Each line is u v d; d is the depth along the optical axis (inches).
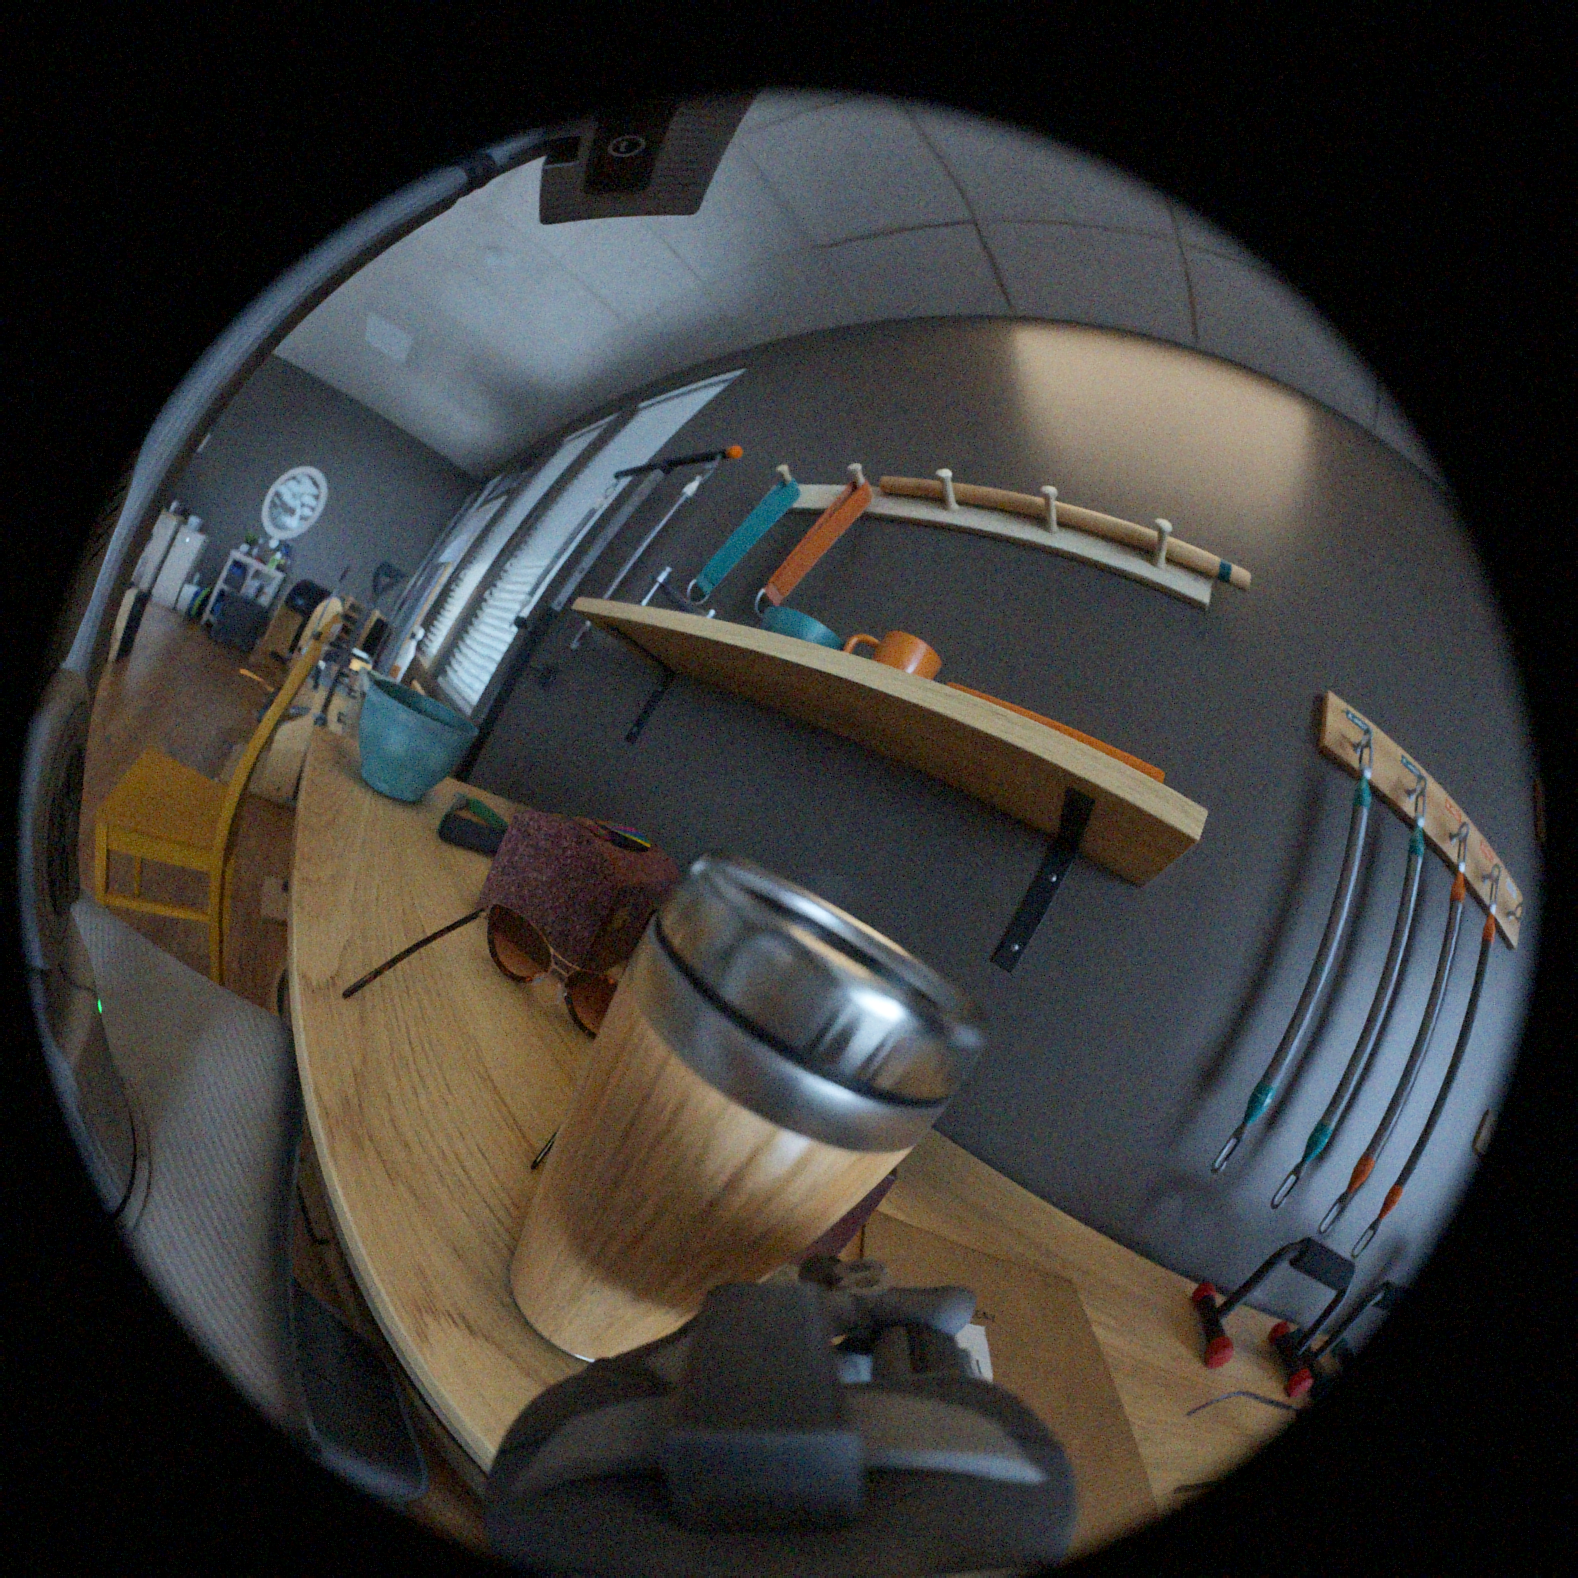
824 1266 4.28
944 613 24.03
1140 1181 13.35
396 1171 4.74
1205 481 16.41
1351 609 10.66
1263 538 14.25
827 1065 3.05
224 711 56.58
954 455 26.27
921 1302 2.71
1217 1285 8.79
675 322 48.68
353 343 39.64
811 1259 4.50
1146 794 11.05
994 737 13.75
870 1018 2.99
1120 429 19.94
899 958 5.71
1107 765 11.78
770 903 5.75
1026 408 24.17
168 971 4.01
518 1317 3.78
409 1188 4.65
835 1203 3.33
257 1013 6.14
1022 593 22.01
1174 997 14.99
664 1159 3.17
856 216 19.00
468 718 51.13
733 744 28.64
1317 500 10.97
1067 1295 8.34
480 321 46.10
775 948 3.13
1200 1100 13.09
